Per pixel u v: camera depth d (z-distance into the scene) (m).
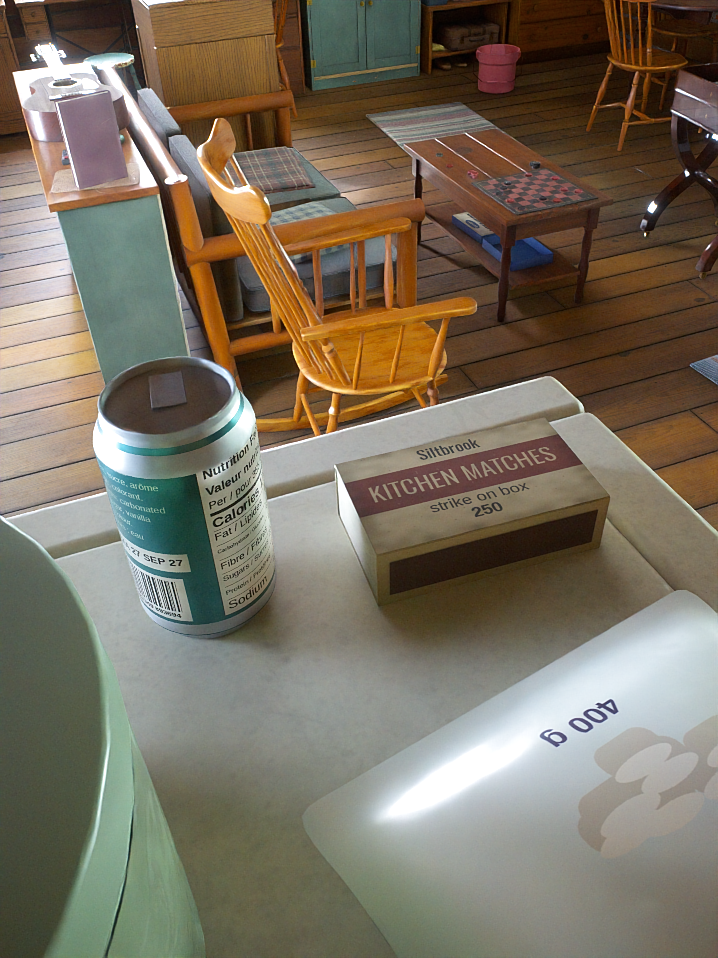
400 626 0.390
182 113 3.646
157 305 2.602
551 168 3.439
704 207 4.212
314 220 2.664
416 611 0.396
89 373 3.193
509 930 0.228
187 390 0.335
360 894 0.259
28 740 0.178
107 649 0.384
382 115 5.484
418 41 6.069
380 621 0.392
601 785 0.257
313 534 0.439
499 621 0.390
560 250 3.885
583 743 0.273
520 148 3.634
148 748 0.344
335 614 0.396
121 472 0.318
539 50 6.366
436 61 6.393
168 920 0.218
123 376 0.342
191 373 0.345
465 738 0.300
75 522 0.452
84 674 0.192
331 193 3.434
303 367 2.422
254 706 0.358
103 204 2.358
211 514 0.332
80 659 0.195
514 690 0.317
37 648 0.198
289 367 3.180
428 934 0.240
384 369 2.422
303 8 5.724
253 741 0.345
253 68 3.768
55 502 2.619
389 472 0.420
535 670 0.368
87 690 0.188
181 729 0.351
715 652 0.307
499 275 3.369
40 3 5.007
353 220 2.691
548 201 3.164
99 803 0.168
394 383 2.343
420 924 0.242
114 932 0.174
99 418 0.327
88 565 0.427
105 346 2.619
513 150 3.617
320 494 0.463
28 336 3.423
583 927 0.225
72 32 5.554
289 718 0.353
